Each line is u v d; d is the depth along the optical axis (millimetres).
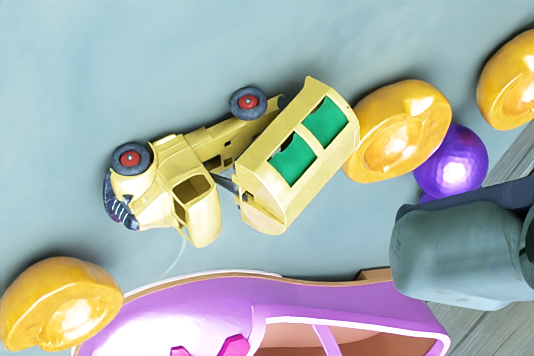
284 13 545
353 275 773
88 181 560
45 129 518
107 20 489
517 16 649
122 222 555
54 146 529
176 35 518
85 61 500
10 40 469
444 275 157
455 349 1106
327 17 563
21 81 489
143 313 643
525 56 643
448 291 162
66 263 567
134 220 551
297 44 567
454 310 1107
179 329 649
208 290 665
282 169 547
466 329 1097
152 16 502
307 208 681
